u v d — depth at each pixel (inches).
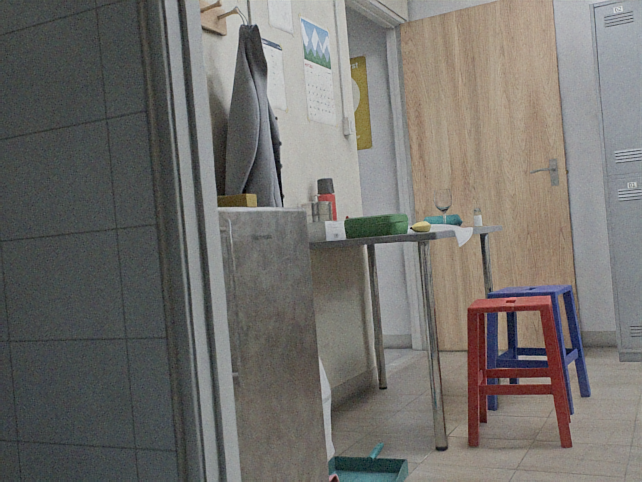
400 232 98.34
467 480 83.71
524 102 159.72
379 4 160.38
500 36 161.57
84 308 52.93
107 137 51.25
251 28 94.93
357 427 110.64
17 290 55.91
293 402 68.17
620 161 140.49
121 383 51.66
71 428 54.00
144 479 51.08
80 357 53.31
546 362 109.56
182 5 51.50
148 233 49.99
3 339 56.83
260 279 64.48
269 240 66.42
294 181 116.84
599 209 159.27
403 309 180.66
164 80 49.85
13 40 54.90
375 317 135.63
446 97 168.10
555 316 108.43
